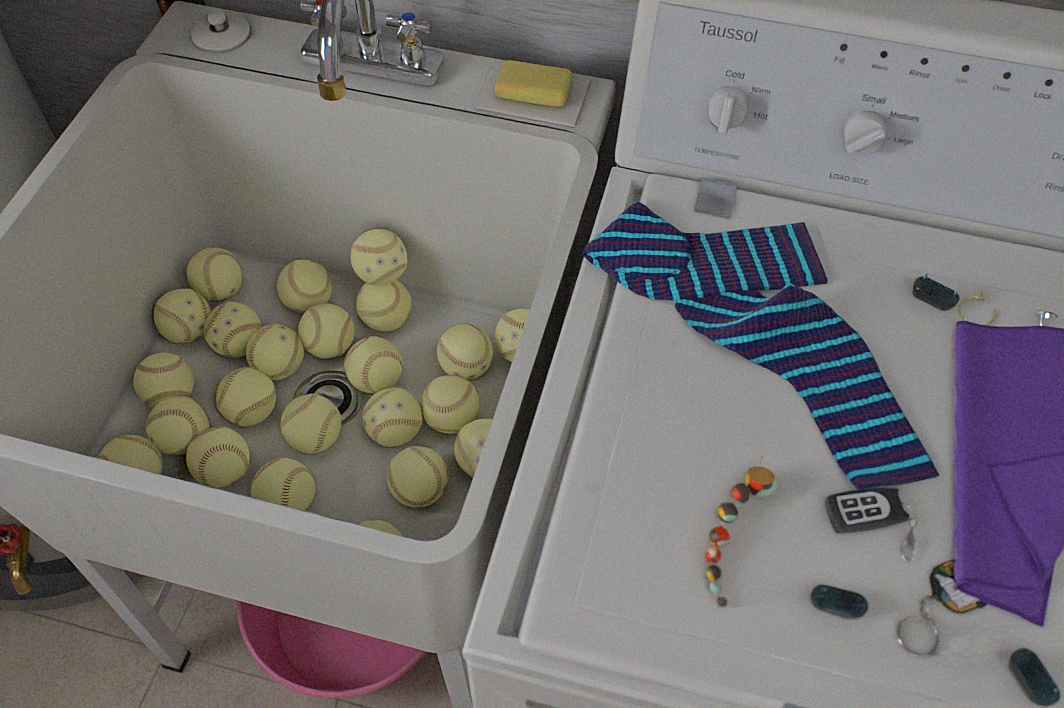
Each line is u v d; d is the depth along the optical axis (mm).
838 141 954
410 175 1229
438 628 1040
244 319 1296
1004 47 874
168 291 1357
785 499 796
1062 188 928
